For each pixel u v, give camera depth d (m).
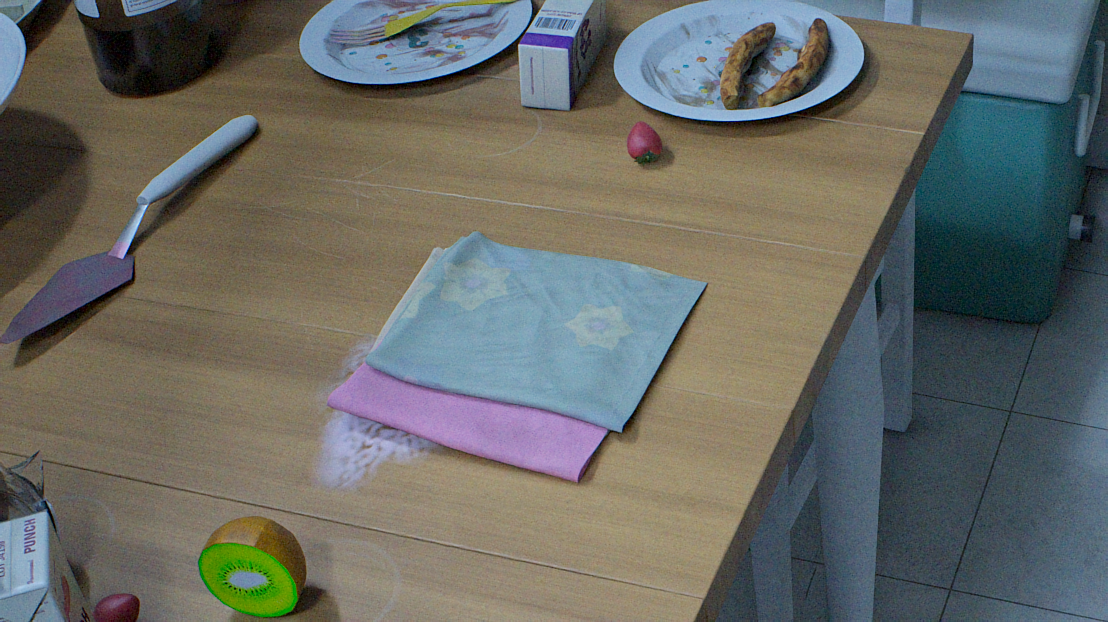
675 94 1.212
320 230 1.106
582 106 1.205
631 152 1.140
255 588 0.861
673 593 0.893
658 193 1.130
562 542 0.916
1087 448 2.073
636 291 1.039
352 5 1.291
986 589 1.920
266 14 1.311
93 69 1.263
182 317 1.046
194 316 1.047
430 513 0.930
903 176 1.146
